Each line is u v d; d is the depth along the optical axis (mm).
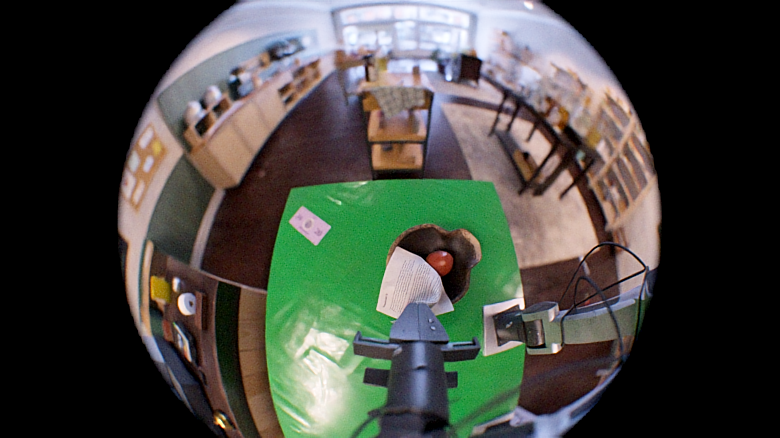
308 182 1589
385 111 839
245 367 263
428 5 2364
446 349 151
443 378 108
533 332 189
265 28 890
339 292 390
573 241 1135
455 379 150
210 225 1448
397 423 62
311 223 478
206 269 1182
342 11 2664
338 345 330
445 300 313
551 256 1105
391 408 75
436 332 181
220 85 915
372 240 447
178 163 744
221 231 1400
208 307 223
